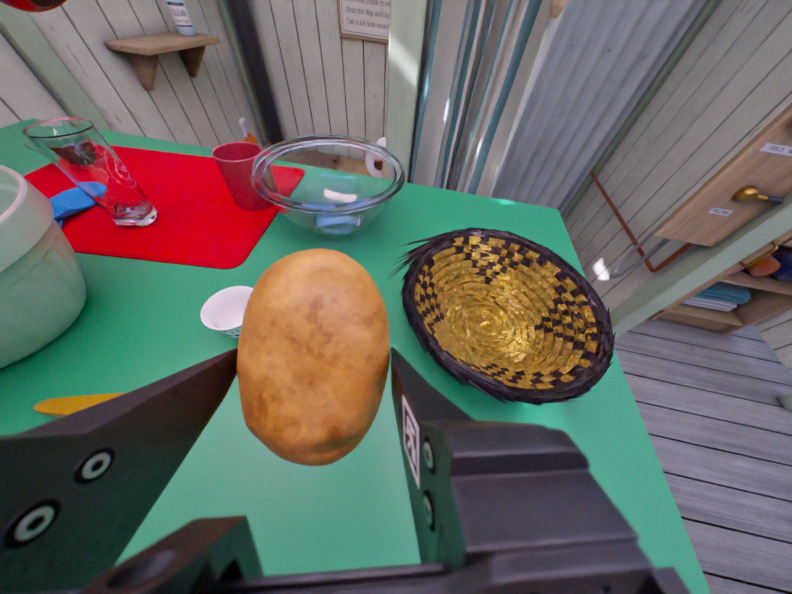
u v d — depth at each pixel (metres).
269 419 0.098
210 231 0.445
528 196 1.592
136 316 0.334
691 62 0.946
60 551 0.059
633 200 1.090
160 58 0.973
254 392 0.100
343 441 0.104
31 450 0.053
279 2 1.125
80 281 0.315
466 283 0.400
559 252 0.503
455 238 0.382
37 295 0.258
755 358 1.446
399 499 0.241
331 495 0.238
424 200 0.578
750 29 0.766
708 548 0.898
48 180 0.496
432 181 0.717
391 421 0.283
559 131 1.293
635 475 0.271
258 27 1.205
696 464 1.068
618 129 1.245
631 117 1.173
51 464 0.057
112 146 0.600
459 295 0.394
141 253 0.399
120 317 0.331
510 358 0.336
